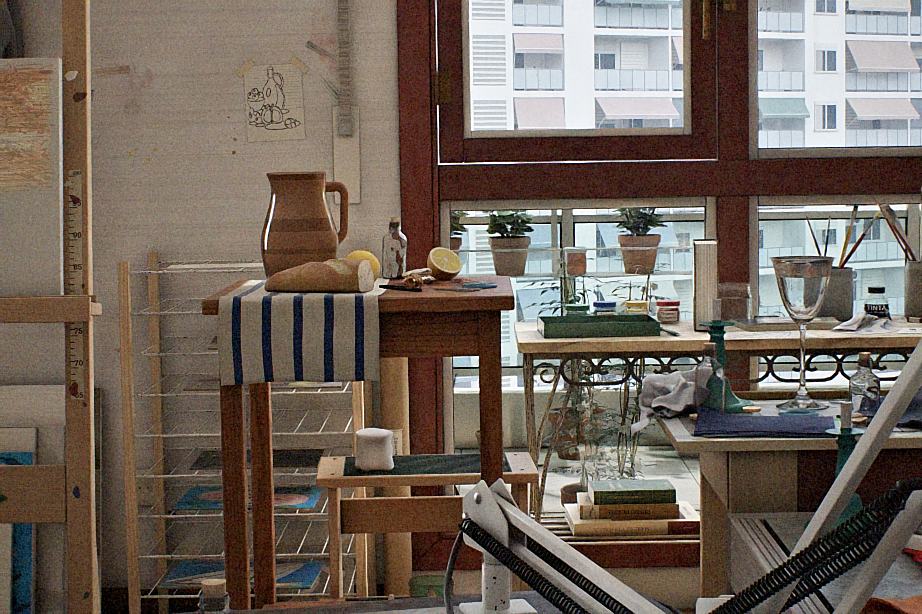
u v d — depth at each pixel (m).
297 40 4.048
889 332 3.710
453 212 6.212
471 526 1.394
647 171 4.062
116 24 4.050
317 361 2.591
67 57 2.827
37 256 2.780
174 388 3.834
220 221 4.085
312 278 2.671
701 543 2.611
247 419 4.122
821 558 0.955
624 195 4.067
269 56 4.052
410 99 4.044
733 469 2.289
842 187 4.060
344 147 4.062
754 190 4.063
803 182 4.060
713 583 2.614
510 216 6.222
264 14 4.044
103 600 4.151
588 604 1.245
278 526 4.143
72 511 2.813
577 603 1.244
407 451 4.039
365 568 3.762
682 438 2.291
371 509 3.593
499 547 1.348
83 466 2.814
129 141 4.072
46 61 2.788
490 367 2.616
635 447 4.572
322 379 2.596
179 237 4.089
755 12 4.058
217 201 4.081
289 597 4.138
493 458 2.628
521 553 1.345
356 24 4.044
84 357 2.817
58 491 2.816
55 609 4.010
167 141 4.071
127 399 3.738
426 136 4.050
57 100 2.786
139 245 4.091
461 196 4.071
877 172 4.056
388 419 4.019
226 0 4.042
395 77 4.053
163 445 4.097
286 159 4.071
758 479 2.290
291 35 4.048
